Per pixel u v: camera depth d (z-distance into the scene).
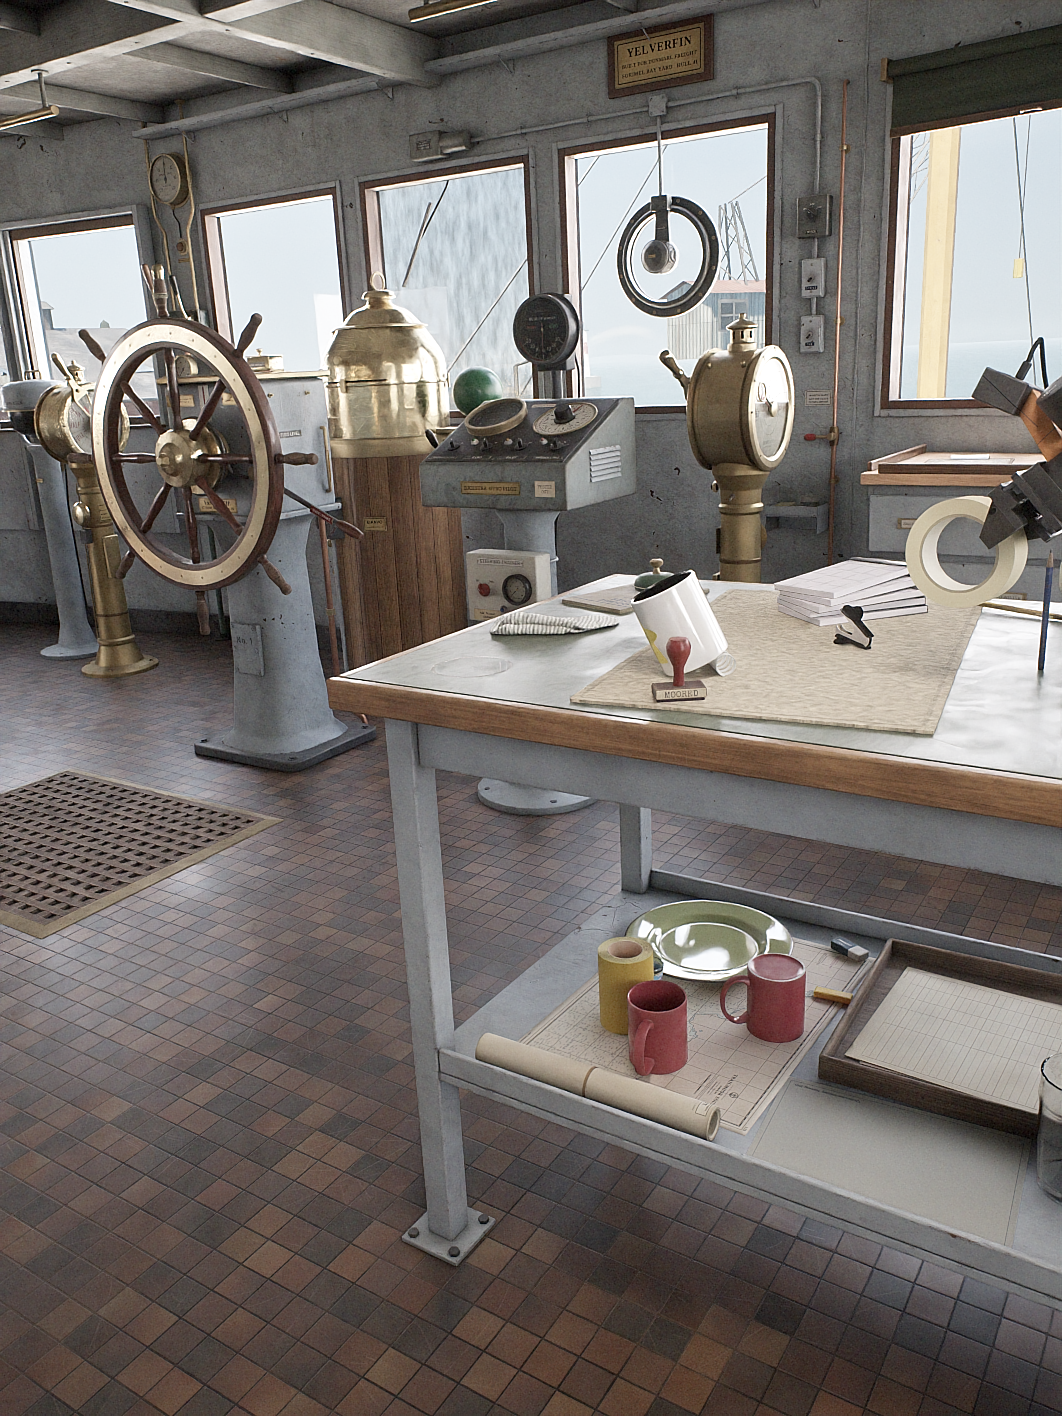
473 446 3.046
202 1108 1.973
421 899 1.476
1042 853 1.031
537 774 1.327
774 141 3.548
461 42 4.048
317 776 3.576
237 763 3.734
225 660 5.111
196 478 3.362
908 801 1.027
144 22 3.342
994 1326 1.457
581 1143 1.837
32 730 4.208
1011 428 3.338
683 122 3.684
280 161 4.631
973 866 1.069
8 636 5.836
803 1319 1.482
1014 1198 1.268
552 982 1.759
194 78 4.463
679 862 2.839
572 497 2.857
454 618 4.237
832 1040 1.516
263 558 3.307
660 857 2.873
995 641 1.414
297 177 4.605
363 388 3.912
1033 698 1.182
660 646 1.291
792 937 1.857
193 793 3.483
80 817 3.309
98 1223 1.715
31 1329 1.528
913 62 3.204
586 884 2.745
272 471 3.174
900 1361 1.414
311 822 3.211
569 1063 1.481
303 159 4.565
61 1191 1.787
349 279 4.599
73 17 3.492
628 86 3.744
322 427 3.586
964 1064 1.490
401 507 4.010
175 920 2.667
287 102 4.419
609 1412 1.365
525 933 2.524
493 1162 1.803
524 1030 1.636
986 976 1.699
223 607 5.549
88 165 5.169
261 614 3.643
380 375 3.889
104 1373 1.454
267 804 3.363
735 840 2.951
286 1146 1.865
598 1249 1.616
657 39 3.651
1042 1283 1.136
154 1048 2.158
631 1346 1.455
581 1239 1.636
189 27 3.323
